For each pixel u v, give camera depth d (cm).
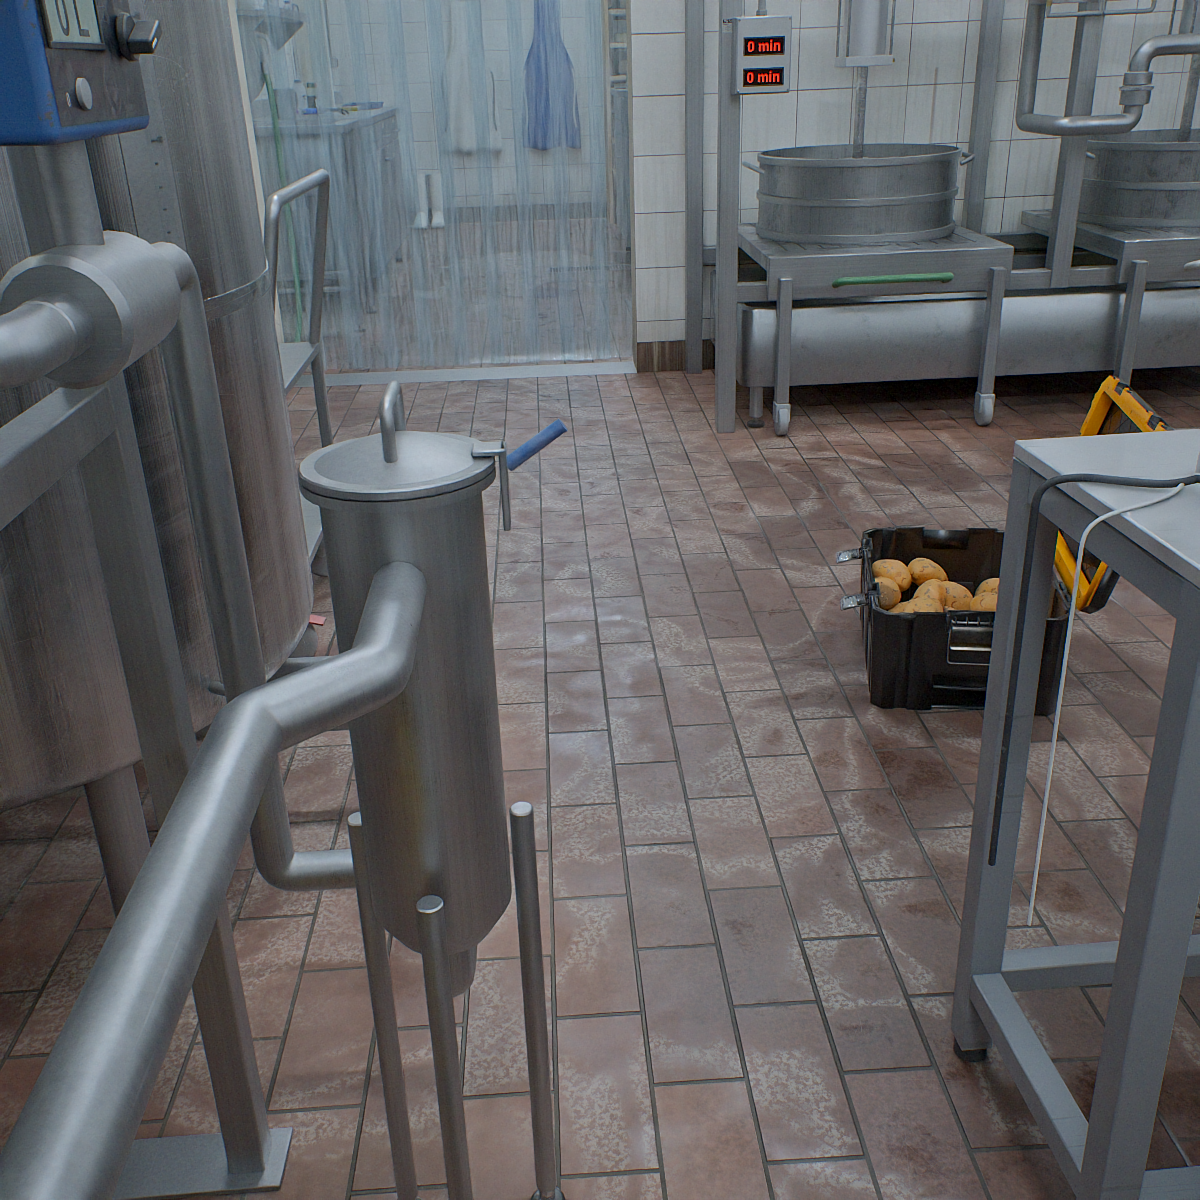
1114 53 437.6
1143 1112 108.2
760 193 405.0
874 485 342.2
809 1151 135.8
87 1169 40.9
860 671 239.7
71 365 80.5
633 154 441.8
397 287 674.5
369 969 114.8
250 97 488.8
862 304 381.0
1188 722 91.8
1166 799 95.5
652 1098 143.2
